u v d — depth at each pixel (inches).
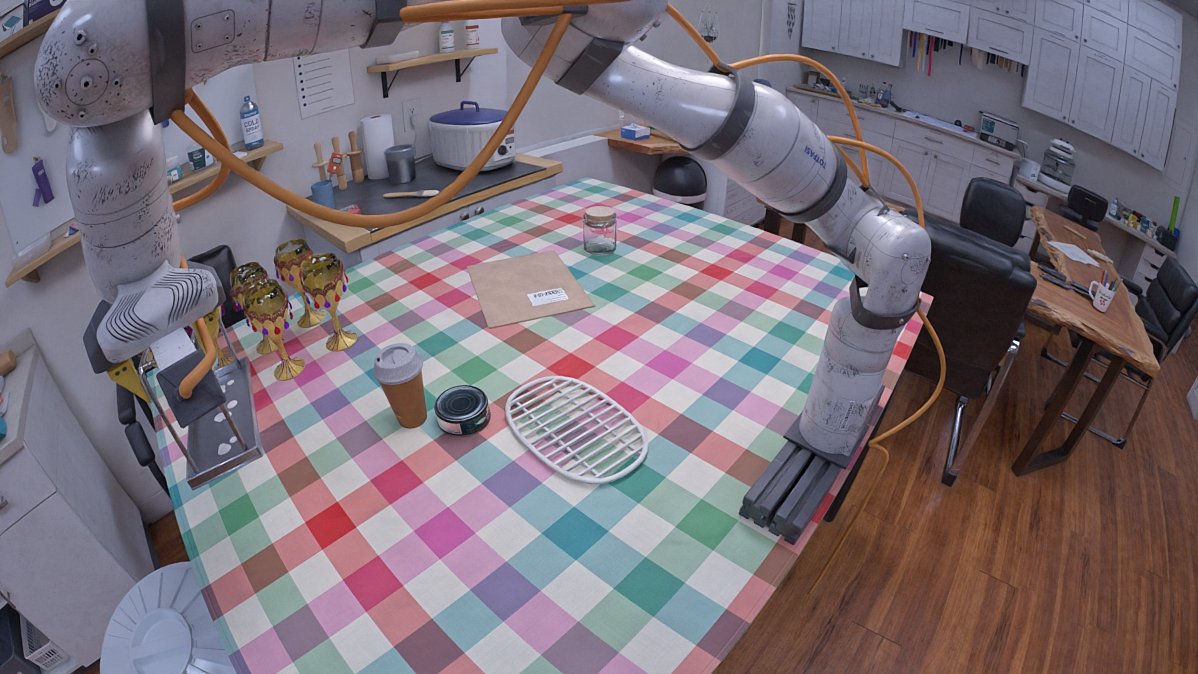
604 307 41.38
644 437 29.23
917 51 148.48
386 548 22.92
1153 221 104.59
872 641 48.08
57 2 19.93
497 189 63.47
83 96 4.45
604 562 23.03
